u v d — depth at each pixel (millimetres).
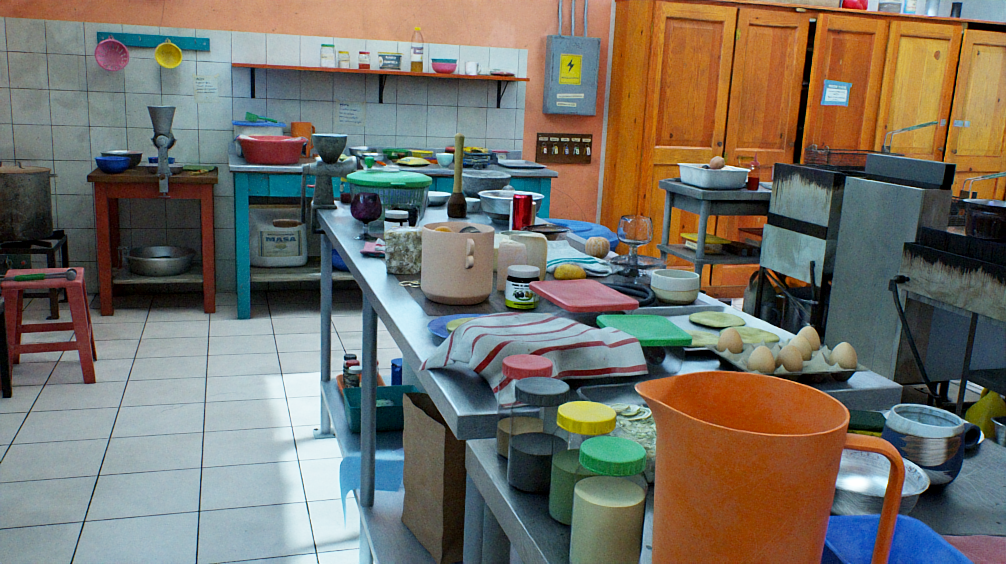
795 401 743
